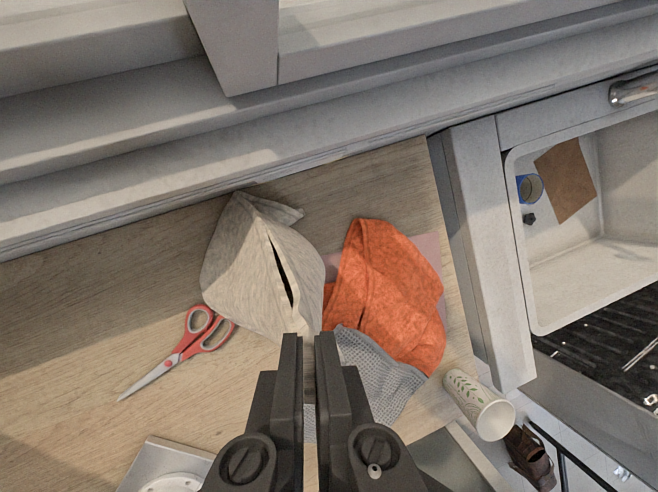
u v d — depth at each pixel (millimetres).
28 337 371
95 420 407
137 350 405
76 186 217
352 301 427
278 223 354
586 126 531
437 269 502
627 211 799
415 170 463
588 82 493
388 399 507
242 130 239
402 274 429
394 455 53
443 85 275
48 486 405
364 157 440
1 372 370
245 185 370
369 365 435
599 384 1025
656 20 323
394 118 268
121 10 151
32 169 193
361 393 75
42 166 194
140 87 192
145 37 163
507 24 234
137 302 395
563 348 1218
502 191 510
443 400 553
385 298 426
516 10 212
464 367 553
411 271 440
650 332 1085
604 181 826
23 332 369
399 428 538
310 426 463
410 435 547
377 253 444
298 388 67
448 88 276
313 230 439
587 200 839
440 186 548
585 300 625
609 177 811
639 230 789
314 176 426
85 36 149
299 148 252
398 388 508
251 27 134
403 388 514
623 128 745
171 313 408
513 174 510
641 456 1042
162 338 411
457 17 193
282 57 171
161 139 215
